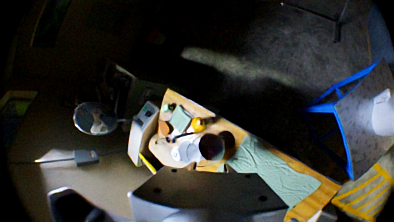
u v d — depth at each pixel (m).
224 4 1.468
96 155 0.679
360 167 0.176
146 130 0.723
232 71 1.446
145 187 0.074
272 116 1.199
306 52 0.952
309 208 0.282
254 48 1.286
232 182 0.098
